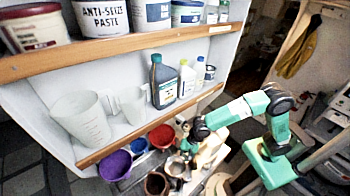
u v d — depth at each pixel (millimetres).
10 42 183
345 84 995
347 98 988
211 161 864
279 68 1963
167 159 805
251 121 2440
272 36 4451
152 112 555
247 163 1129
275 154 687
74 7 235
